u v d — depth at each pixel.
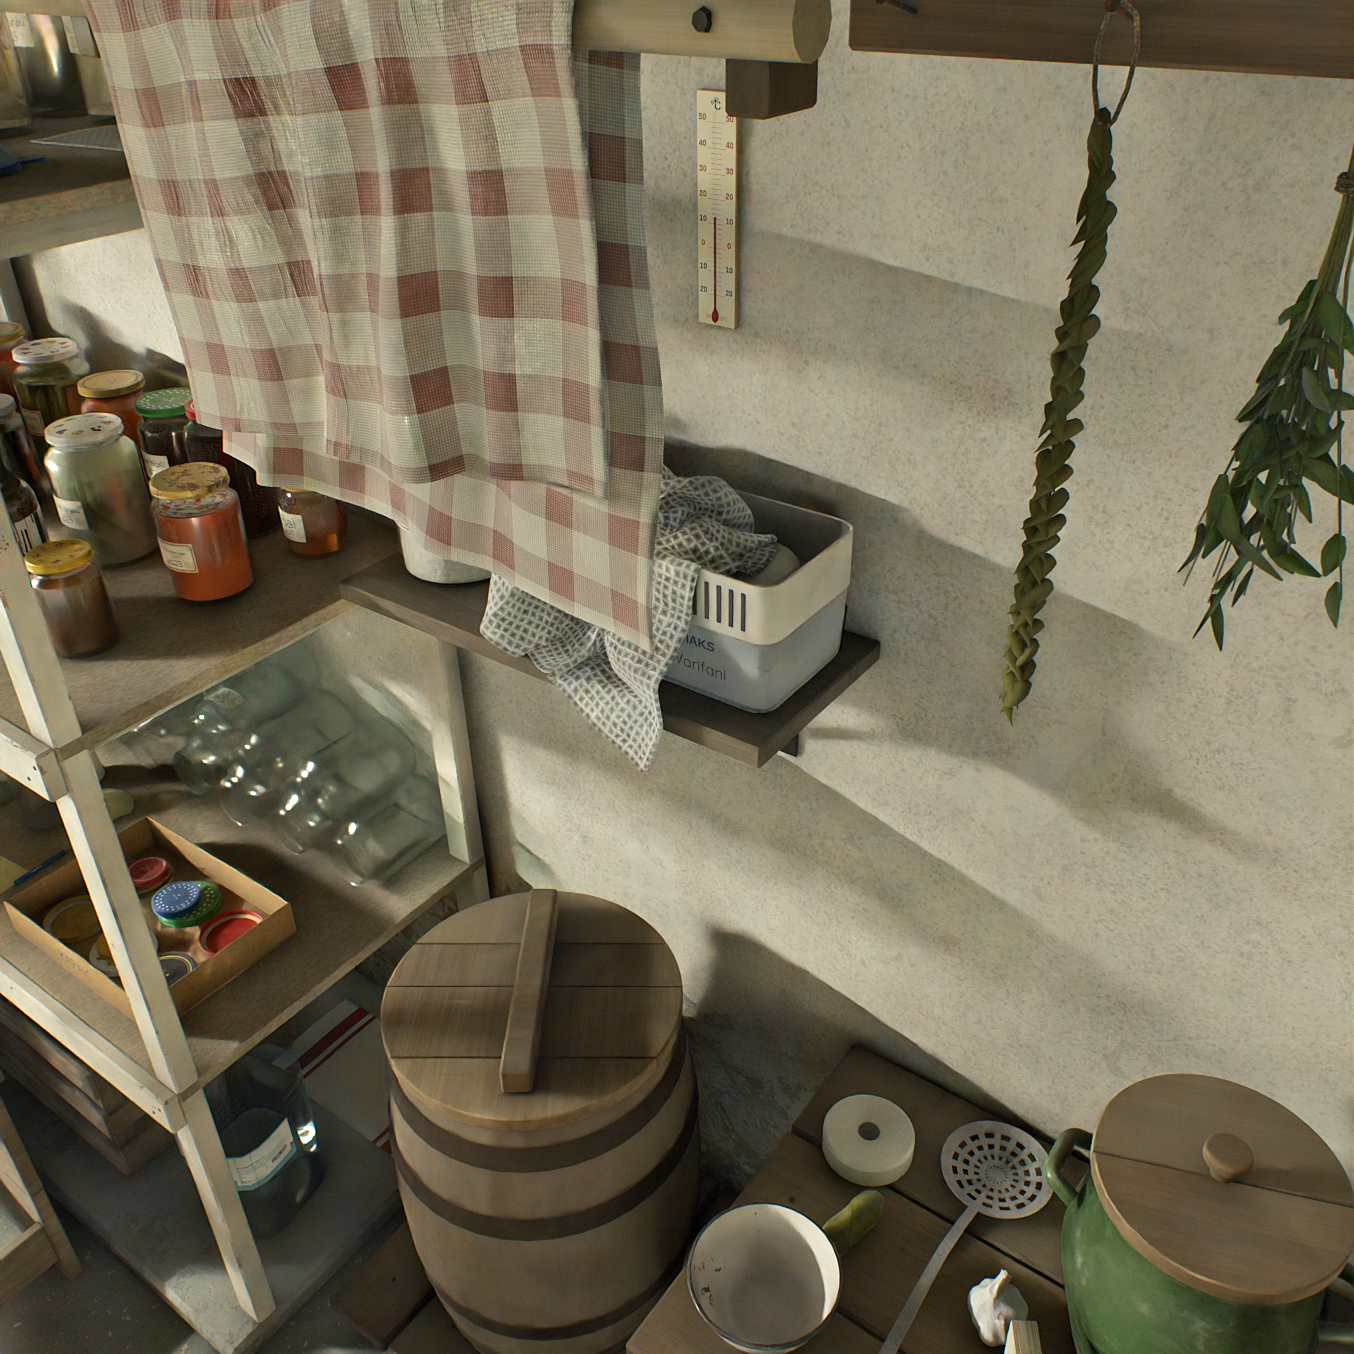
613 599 0.719
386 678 1.766
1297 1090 1.149
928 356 1.040
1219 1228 0.986
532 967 1.398
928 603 1.152
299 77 0.618
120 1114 1.837
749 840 1.453
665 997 1.402
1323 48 0.600
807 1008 1.529
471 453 0.679
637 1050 1.338
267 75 0.648
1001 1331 1.157
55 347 1.705
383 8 0.569
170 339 1.707
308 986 1.583
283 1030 2.072
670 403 1.229
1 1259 1.691
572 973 1.436
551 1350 1.485
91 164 1.128
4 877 1.769
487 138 0.575
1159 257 0.896
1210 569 0.977
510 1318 1.438
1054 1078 1.330
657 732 1.094
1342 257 0.611
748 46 0.485
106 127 1.293
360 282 0.667
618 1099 1.302
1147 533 0.995
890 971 1.409
